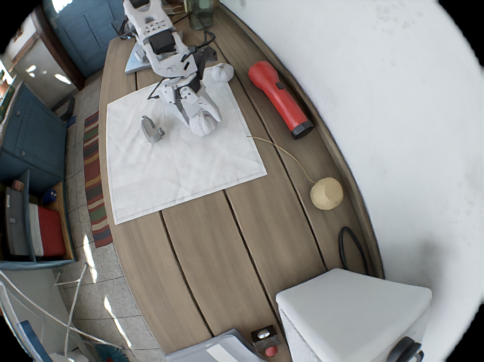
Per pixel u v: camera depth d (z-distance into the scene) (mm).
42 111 757
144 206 301
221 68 336
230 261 289
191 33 432
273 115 361
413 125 152
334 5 157
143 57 362
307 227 309
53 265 719
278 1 256
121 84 371
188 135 338
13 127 418
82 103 1292
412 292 97
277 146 341
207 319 260
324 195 276
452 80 60
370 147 249
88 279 929
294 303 206
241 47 417
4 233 327
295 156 340
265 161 334
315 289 225
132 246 283
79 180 1107
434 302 122
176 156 326
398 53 120
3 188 453
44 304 539
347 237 307
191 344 243
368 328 94
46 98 1049
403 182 199
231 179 321
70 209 1045
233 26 450
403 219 212
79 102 1296
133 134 334
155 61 204
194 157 327
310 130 329
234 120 350
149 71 383
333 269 272
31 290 472
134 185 309
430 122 123
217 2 490
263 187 322
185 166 322
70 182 1096
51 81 938
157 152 327
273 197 319
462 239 88
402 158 190
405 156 183
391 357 56
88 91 1332
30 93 551
